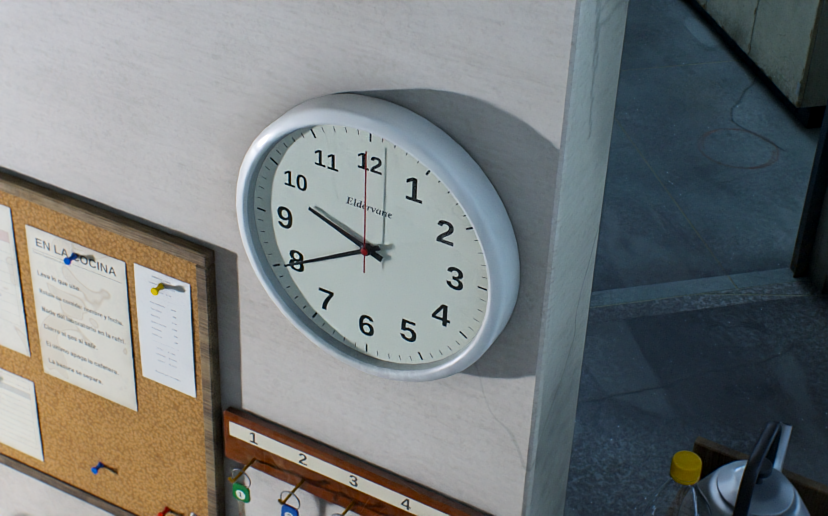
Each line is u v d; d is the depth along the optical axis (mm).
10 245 1652
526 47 1202
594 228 1384
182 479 1708
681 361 3953
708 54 5555
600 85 1266
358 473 1544
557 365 1409
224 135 1423
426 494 1514
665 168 4817
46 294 1662
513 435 1424
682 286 4251
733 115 5153
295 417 1573
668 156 4885
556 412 1457
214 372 1586
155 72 1428
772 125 5106
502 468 1454
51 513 1899
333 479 1569
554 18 1176
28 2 1467
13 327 1724
